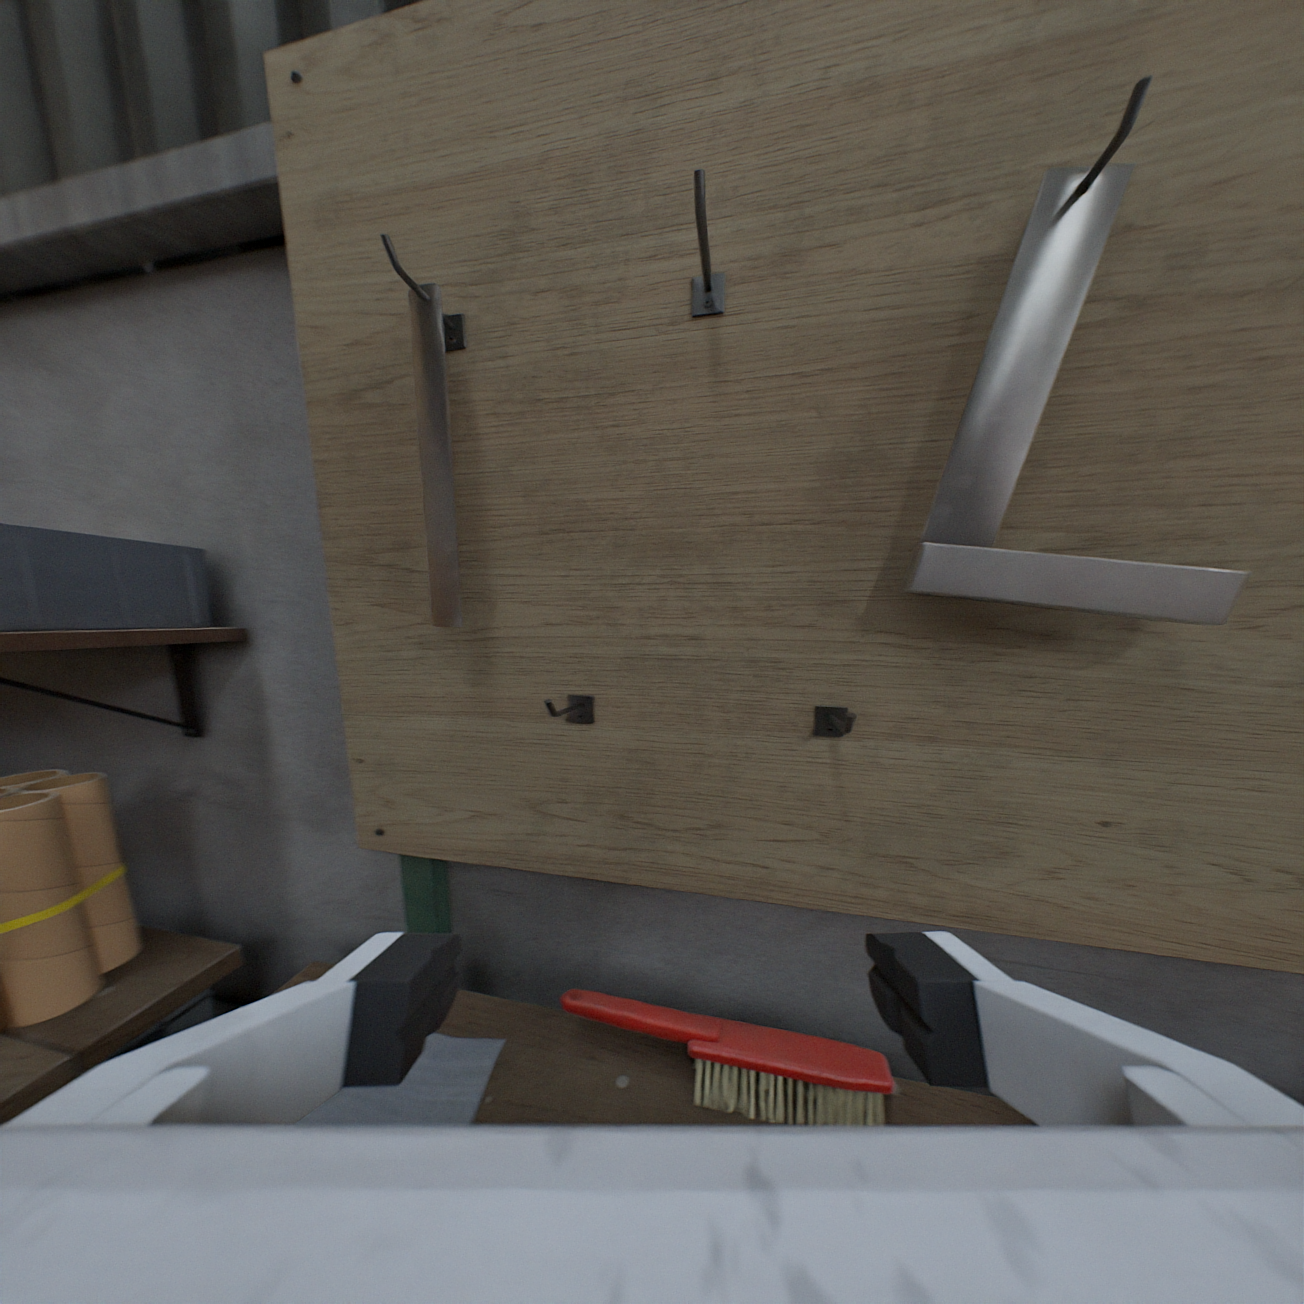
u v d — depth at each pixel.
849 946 0.451
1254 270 0.240
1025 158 0.252
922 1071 0.063
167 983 0.473
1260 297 0.241
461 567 0.368
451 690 0.390
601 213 0.302
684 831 0.366
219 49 0.436
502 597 0.365
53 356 0.538
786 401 0.298
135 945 0.512
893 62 0.257
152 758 0.618
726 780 0.351
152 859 0.654
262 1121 0.054
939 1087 0.371
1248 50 0.227
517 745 0.385
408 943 0.075
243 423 0.498
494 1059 0.393
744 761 0.345
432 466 0.325
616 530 0.336
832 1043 0.364
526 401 0.334
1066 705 0.293
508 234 0.317
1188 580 0.238
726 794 0.353
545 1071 0.383
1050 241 0.232
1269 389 0.247
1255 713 0.273
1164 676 0.279
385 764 0.418
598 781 0.375
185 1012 0.500
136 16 0.449
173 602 0.483
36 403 0.556
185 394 0.507
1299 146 0.229
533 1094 0.365
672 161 0.288
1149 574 0.241
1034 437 0.273
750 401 0.302
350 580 0.393
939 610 0.299
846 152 0.269
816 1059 0.351
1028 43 0.244
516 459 0.343
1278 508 0.254
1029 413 0.246
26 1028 0.421
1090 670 0.287
